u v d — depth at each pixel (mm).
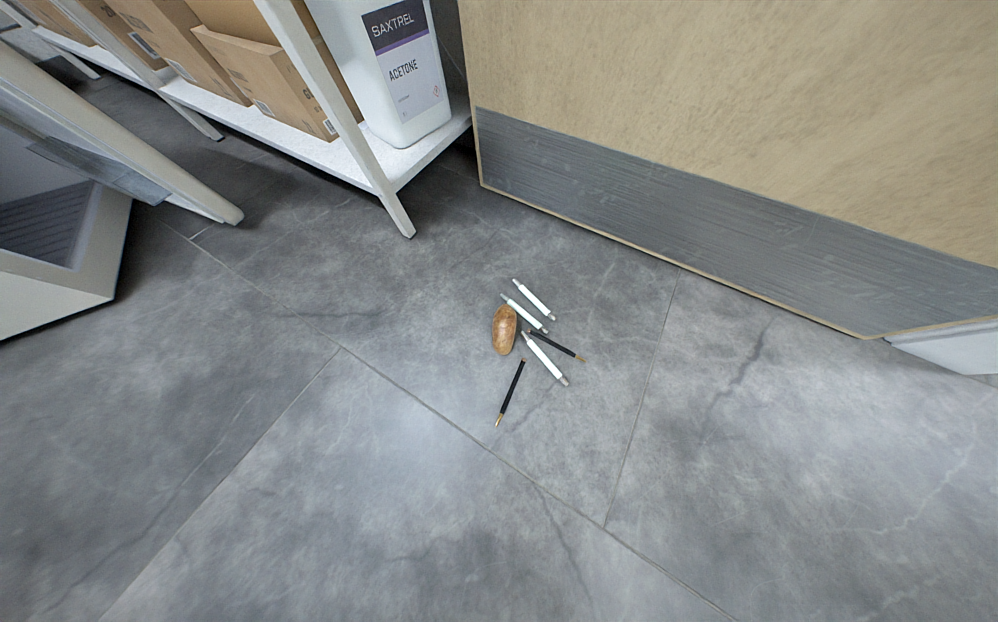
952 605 294
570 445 375
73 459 373
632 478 355
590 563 315
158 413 401
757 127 287
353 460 369
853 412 391
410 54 397
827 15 210
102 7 565
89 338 461
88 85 915
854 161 270
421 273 521
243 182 659
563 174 475
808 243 357
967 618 289
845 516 333
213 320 476
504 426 388
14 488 357
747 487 349
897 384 410
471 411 398
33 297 419
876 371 420
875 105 234
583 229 573
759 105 272
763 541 323
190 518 340
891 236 304
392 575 312
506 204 612
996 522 328
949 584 302
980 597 297
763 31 233
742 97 274
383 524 335
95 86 911
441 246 554
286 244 560
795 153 289
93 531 334
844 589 302
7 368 437
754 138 296
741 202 358
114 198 573
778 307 477
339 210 608
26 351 451
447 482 356
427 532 331
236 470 365
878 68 218
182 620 296
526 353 441
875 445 370
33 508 346
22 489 356
